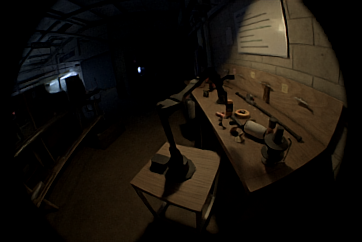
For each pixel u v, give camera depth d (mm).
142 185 706
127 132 2803
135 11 6916
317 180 485
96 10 5116
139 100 4906
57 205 982
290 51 682
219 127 894
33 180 1247
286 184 866
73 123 3536
